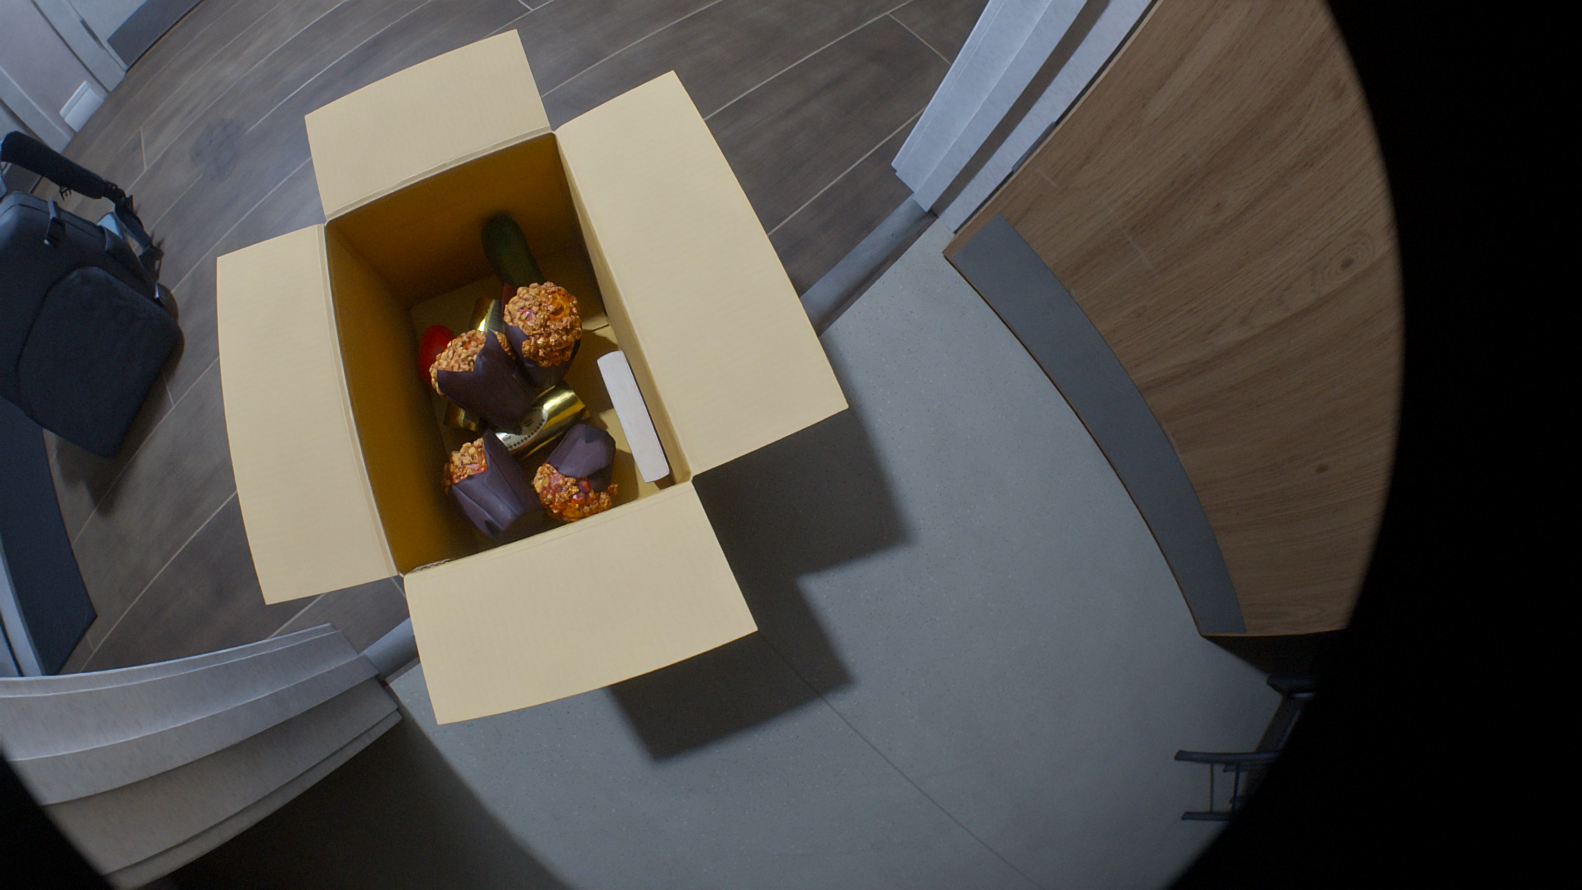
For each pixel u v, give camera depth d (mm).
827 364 380
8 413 609
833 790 497
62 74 691
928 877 423
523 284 593
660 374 412
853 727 526
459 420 588
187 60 882
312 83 817
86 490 585
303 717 369
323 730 378
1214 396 374
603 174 457
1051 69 413
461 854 461
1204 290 340
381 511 386
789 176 743
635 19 839
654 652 321
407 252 568
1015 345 671
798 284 695
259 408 381
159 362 634
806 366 384
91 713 141
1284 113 154
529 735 529
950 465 624
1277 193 201
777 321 396
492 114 478
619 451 625
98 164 805
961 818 459
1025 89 460
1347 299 139
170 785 161
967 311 686
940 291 694
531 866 460
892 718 527
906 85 807
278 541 346
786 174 744
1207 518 436
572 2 855
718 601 336
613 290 463
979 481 617
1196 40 210
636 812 495
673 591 345
